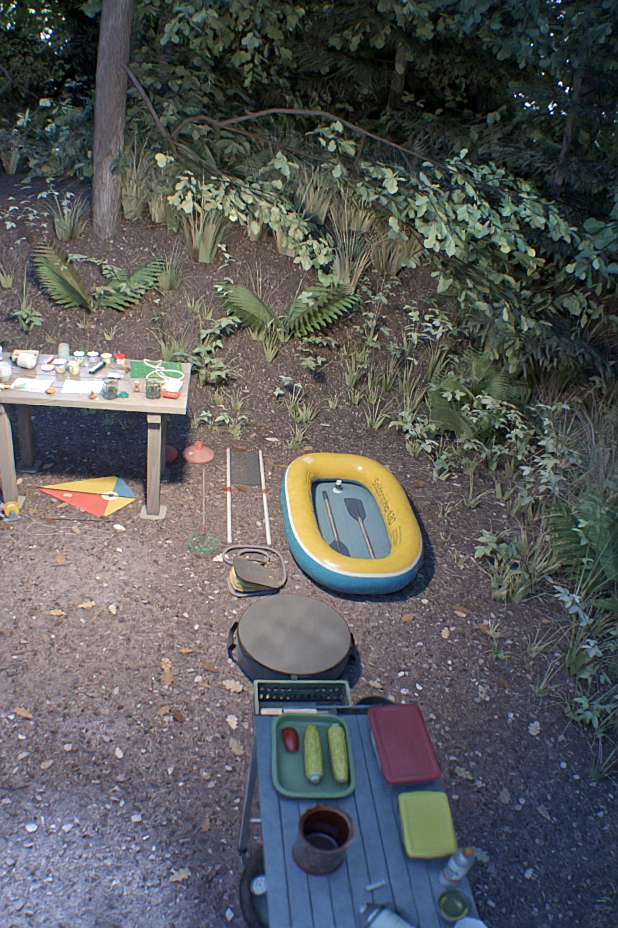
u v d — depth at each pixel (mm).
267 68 7566
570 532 3600
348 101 8166
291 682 2659
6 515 3546
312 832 1404
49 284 4728
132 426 4654
